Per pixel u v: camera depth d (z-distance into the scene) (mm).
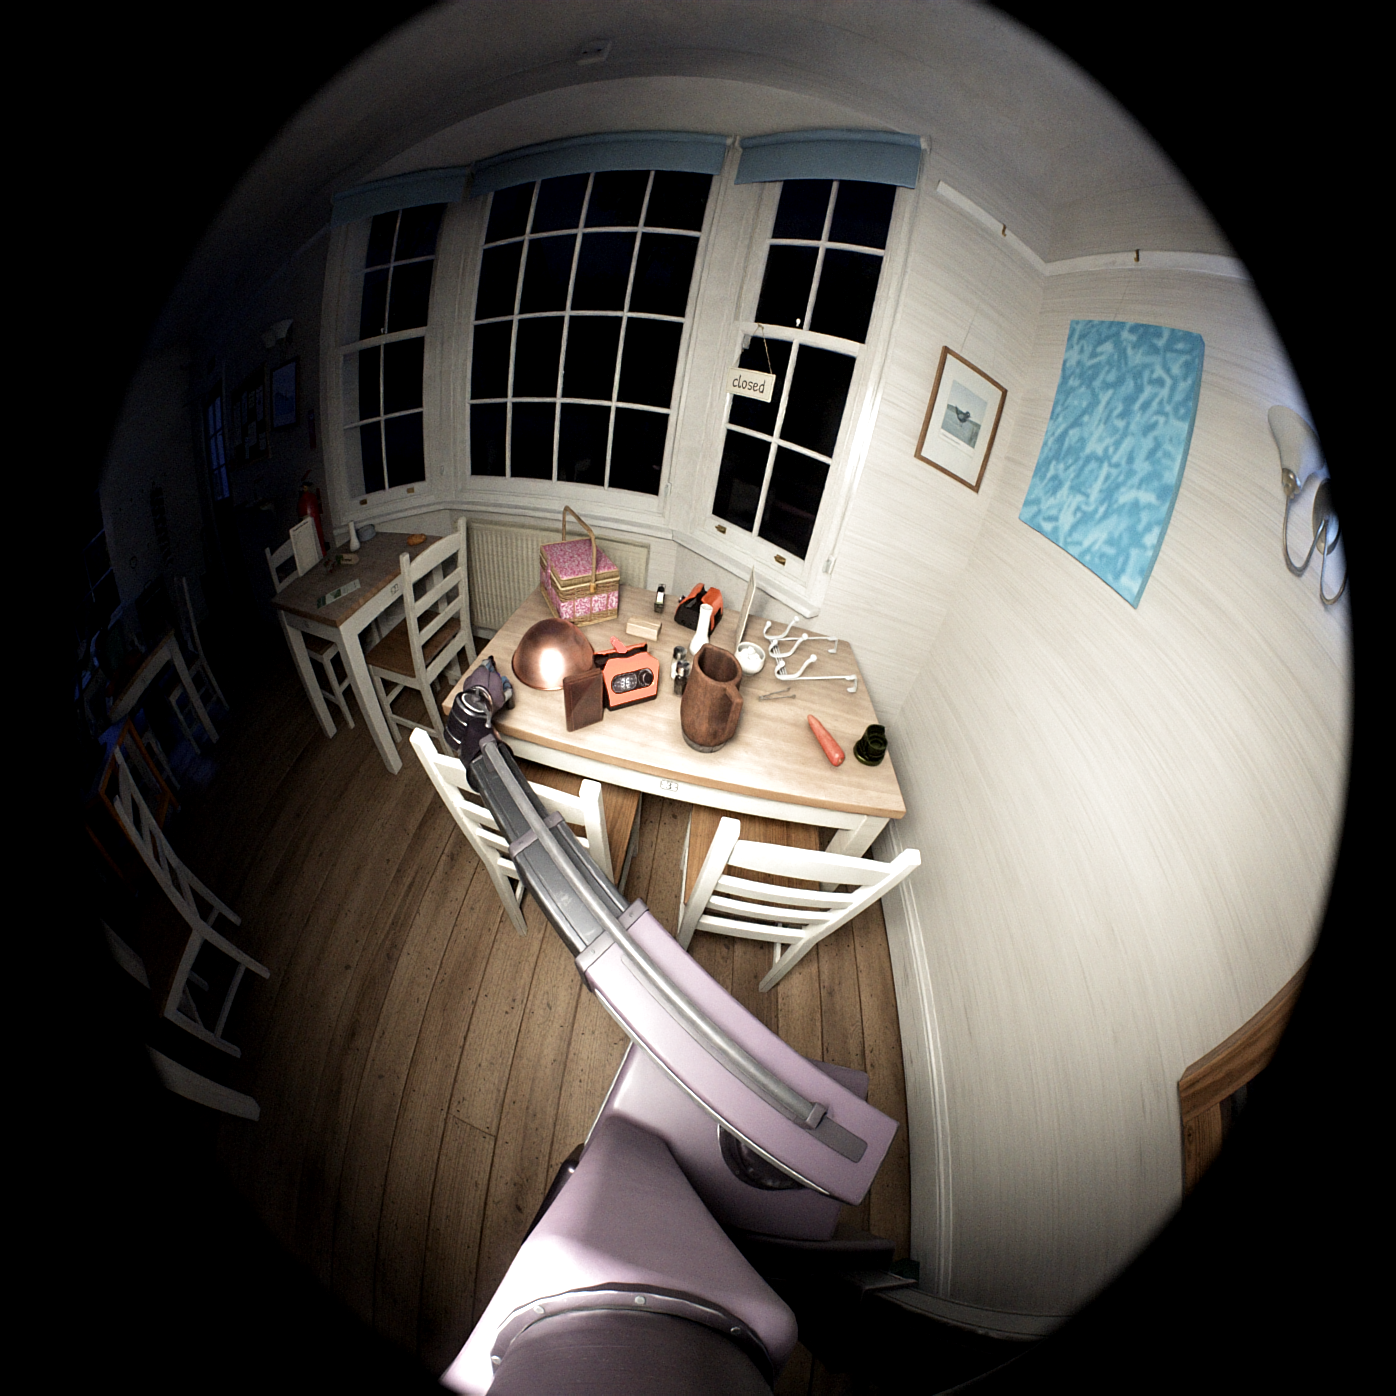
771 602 1552
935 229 583
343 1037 517
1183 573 309
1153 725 402
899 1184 565
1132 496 422
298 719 1235
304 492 1012
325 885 828
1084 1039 341
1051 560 777
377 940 817
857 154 513
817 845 1056
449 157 444
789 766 850
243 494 980
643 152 695
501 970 947
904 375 911
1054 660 759
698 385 1347
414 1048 642
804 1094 240
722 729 769
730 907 742
